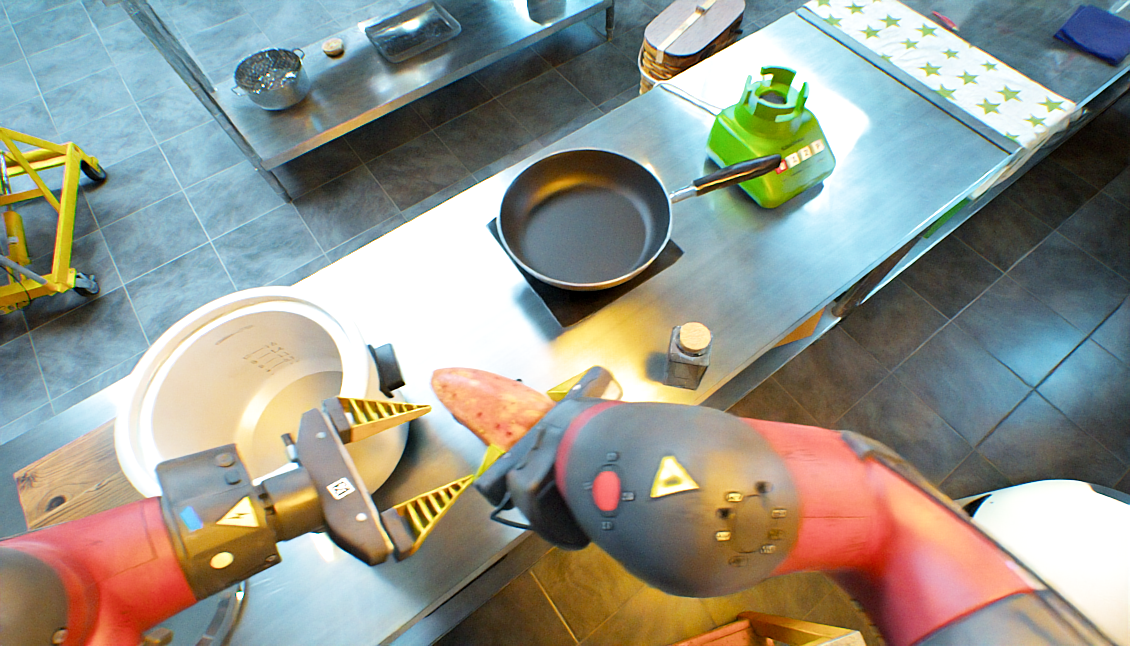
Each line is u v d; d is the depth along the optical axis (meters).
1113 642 0.180
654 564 0.203
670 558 0.197
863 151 0.948
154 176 2.015
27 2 2.512
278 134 1.827
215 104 1.560
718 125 0.869
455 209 0.896
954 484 1.480
